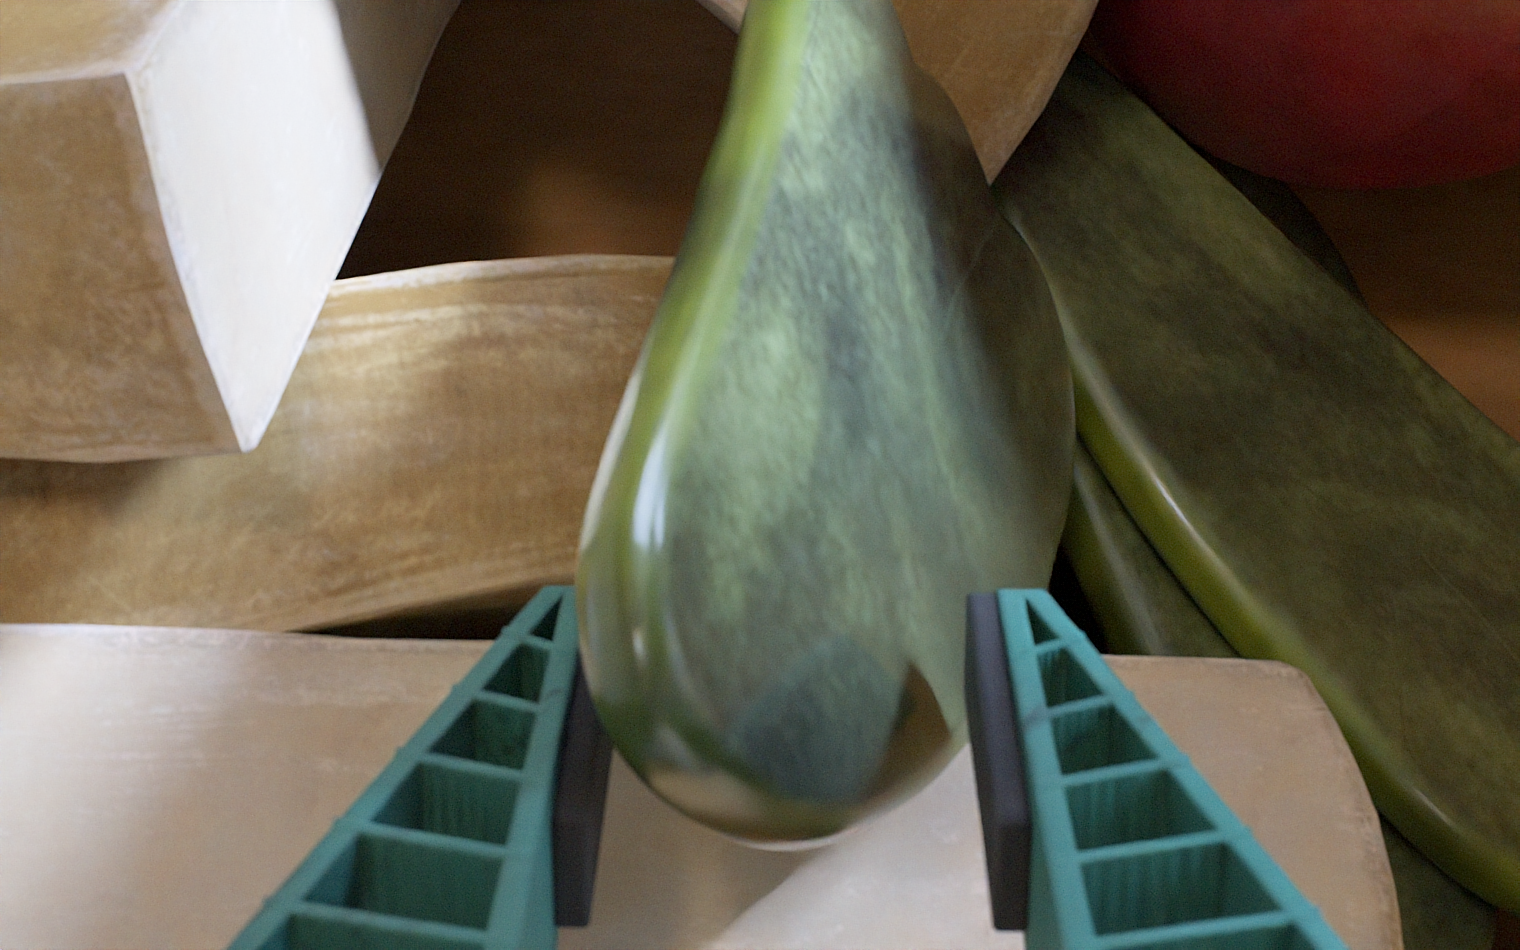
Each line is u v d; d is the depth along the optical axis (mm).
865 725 175
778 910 194
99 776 185
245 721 191
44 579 197
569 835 157
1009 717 168
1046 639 180
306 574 198
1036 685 170
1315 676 235
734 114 196
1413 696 239
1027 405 225
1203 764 213
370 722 194
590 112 289
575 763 162
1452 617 247
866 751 174
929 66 233
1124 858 148
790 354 182
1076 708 166
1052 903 144
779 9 205
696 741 155
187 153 178
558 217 284
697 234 183
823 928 194
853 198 202
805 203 193
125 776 186
